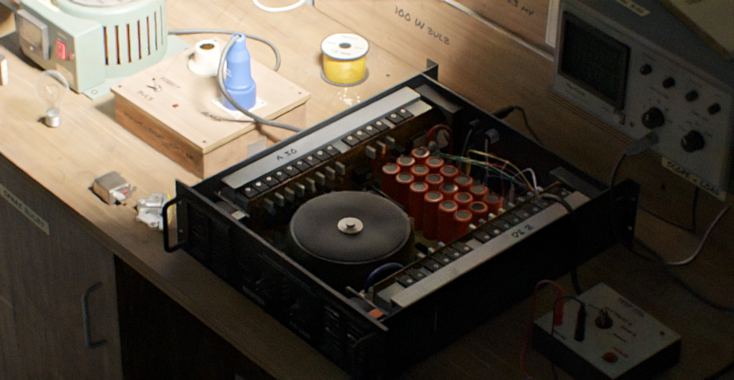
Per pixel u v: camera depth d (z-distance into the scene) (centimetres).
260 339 323.2
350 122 349.6
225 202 332.1
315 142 344.7
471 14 365.7
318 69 385.9
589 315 320.6
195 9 402.7
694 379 316.9
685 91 274.3
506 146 350.1
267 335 324.0
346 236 326.5
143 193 353.7
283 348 321.5
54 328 385.1
